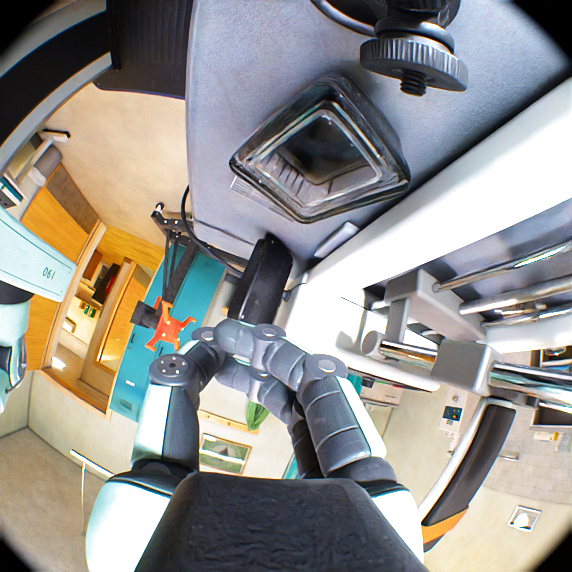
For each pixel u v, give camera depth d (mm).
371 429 77
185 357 119
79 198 1691
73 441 1635
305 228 265
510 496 729
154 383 98
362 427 77
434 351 135
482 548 539
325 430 80
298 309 298
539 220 100
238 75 106
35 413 1491
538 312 148
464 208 93
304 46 78
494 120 67
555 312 124
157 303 1617
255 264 287
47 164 957
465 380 95
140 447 64
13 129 133
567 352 855
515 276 171
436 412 2186
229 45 83
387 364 313
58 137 793
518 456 923
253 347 135
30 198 1071
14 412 1148
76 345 5294
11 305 190
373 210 196
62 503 820
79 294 5613
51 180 1162
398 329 211
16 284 169
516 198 66
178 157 1020
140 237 2453
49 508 623
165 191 1373
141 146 965
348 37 65
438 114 88
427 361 136
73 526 658
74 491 1108
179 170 1127
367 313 318
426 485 1696
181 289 2028
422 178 140
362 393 2242
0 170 156
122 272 3789
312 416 91
